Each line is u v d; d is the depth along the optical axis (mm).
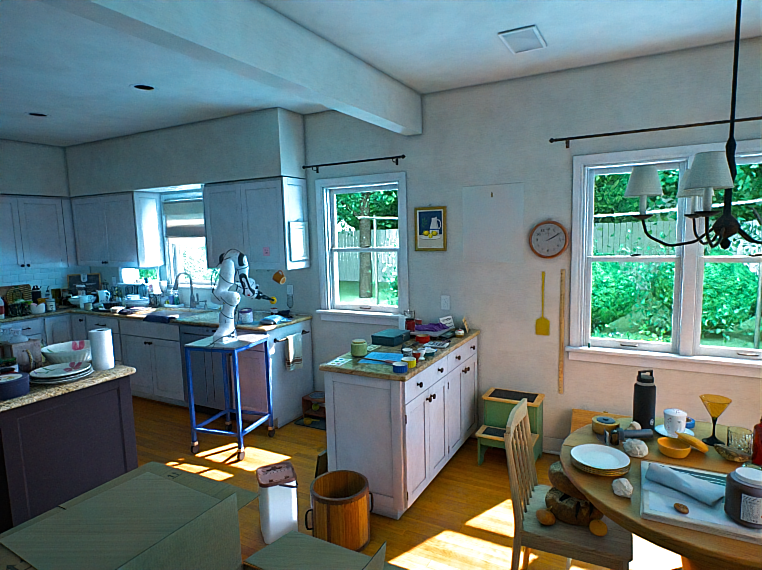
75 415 2648
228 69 2229
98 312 5122
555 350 3547
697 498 1569
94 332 2820
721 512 1510
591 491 1695
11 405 2345
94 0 1567
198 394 4524
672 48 2947
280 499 2646
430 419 3022
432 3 2280
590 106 3249
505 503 2984
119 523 1386
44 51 2733
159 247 5399
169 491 1553
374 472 2833
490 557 2498
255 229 4366
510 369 3724
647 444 2045
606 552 1834
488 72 3307
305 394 4555
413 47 2820
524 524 2019
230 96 3713
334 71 2755
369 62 3050
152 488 1575
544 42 2775
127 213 5198
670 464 1870
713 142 2954
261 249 4360
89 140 5221
